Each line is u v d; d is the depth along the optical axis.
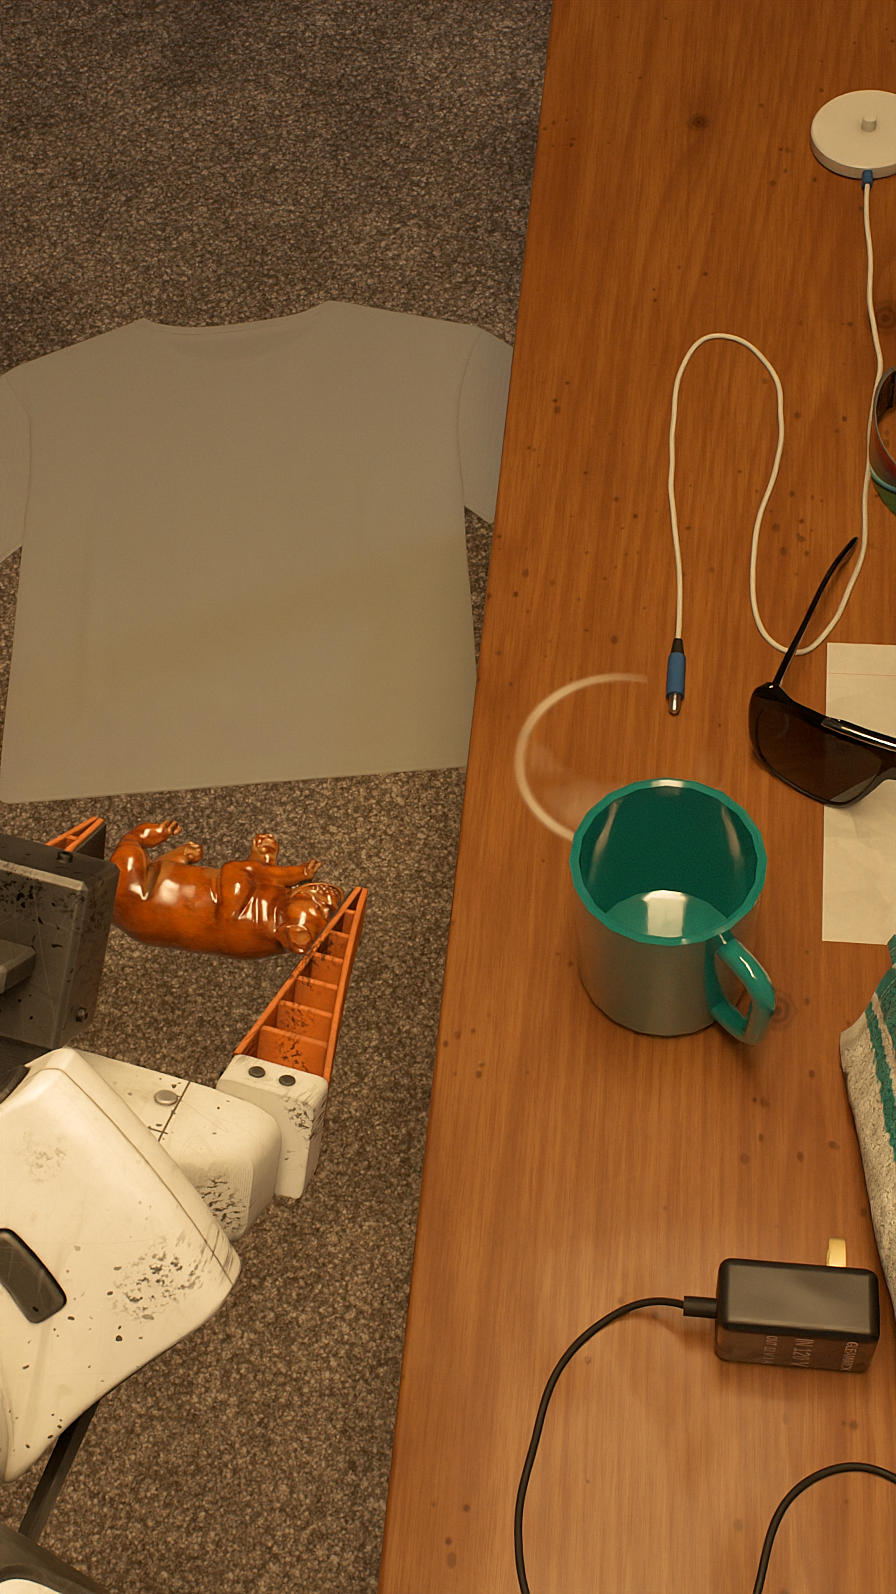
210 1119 0.532
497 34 2.620
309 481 2.262
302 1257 1.806
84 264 2.465
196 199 2.508
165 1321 0.442
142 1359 0.445
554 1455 0.853
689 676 1.049
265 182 2.515
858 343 1.156
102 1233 0.436
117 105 2.605
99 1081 0.443
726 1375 0.865
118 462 2.297
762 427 1.131
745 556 1.086
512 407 1.152
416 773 2.057
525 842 1.005
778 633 1.059
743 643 1.057
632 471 1.122
